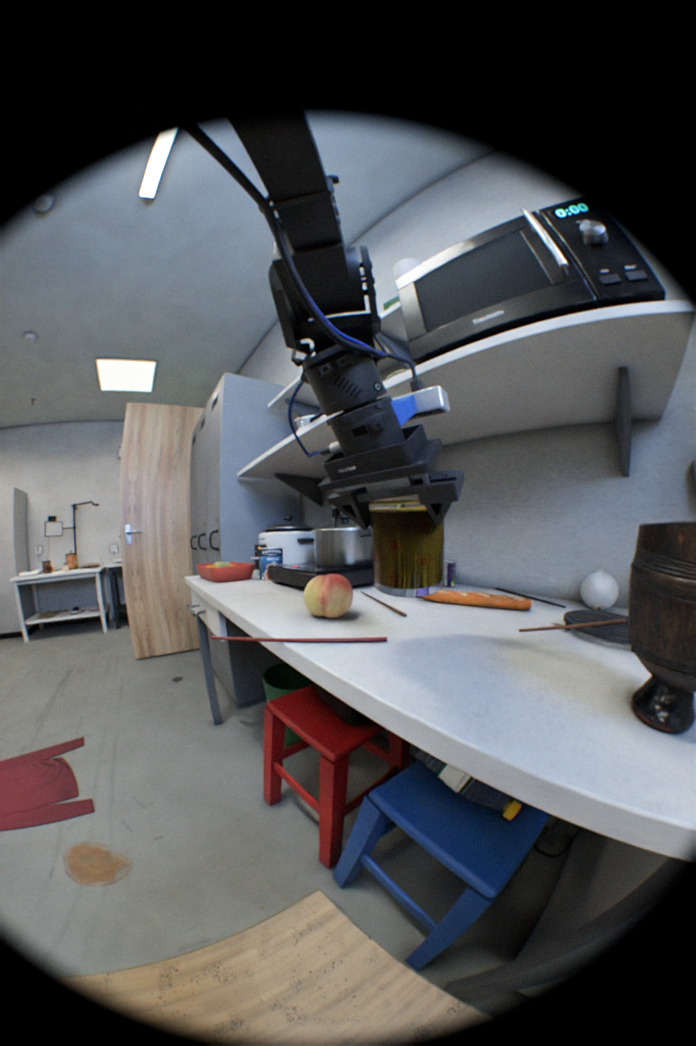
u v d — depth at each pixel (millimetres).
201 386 2344
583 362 207
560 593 515
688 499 202
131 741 970
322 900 134
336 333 126
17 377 1121
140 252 606
